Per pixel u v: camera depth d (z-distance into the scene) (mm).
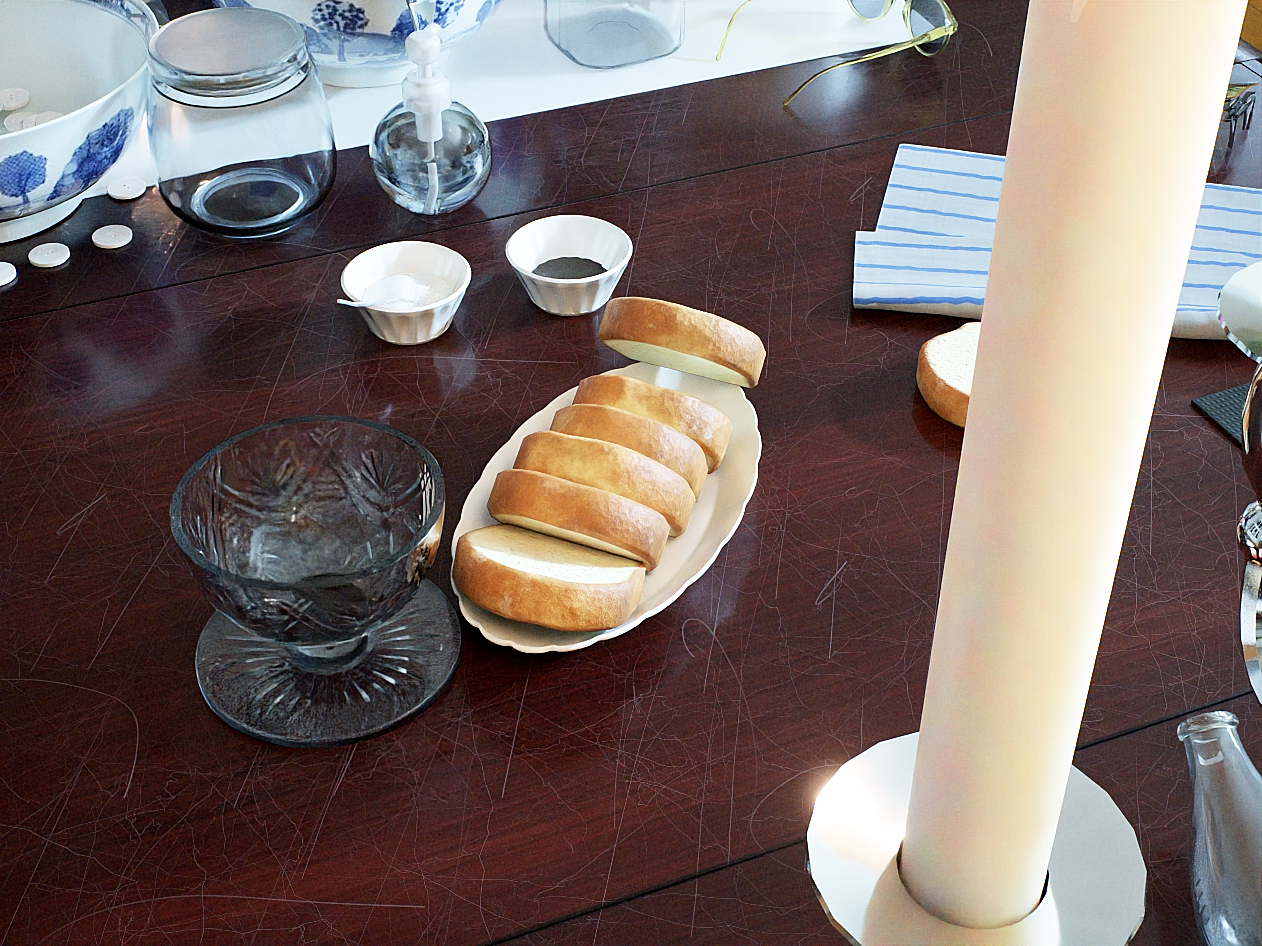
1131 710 864
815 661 889
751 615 915
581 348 1095
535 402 1053
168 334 1106
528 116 1323
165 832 806
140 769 835
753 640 901
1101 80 187
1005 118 1321
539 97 1343
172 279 1154
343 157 1275
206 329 1110
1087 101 189
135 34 1226
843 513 976
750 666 887
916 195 1233
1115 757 841
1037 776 253
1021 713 244
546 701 868
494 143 1291
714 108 1332
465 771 834
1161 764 838
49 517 973
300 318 1120
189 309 1127
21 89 1269
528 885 784
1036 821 260
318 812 815
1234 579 936
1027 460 219
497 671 884
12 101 1258
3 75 1280
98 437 1027
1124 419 215
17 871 789
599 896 779
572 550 895
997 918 272
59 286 1147
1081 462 217
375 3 1250
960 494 233
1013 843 262
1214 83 189
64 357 1087
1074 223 198
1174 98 187
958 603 240
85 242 1188
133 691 873
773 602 922
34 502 983
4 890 782
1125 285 201
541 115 1324
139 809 816
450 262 1116
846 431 1032
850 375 1074
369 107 1331
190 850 798
